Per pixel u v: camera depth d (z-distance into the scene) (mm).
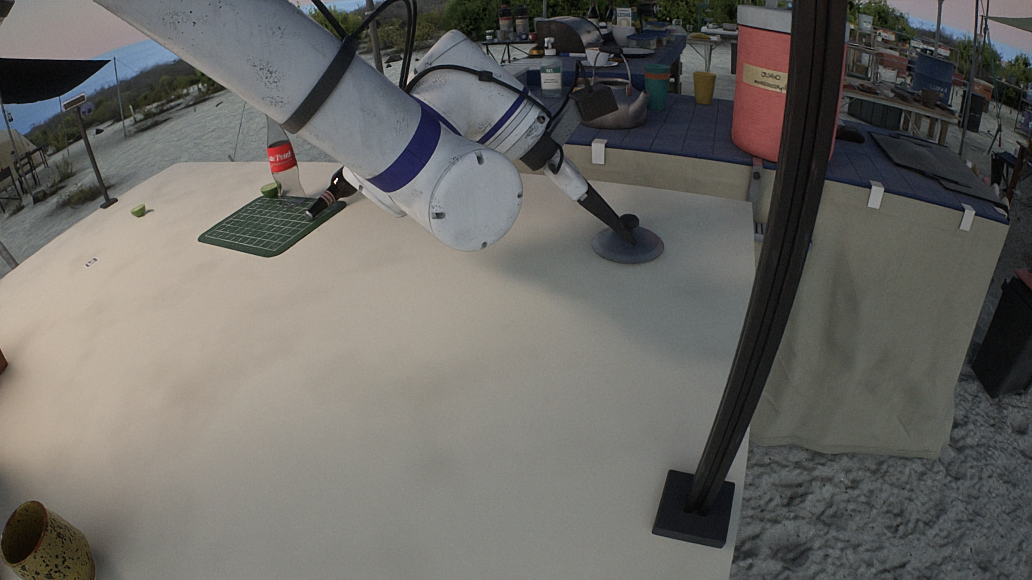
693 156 1023
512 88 529
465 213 421
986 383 1251
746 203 782
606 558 320
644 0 2564
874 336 1009
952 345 913
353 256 732
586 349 518
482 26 11092
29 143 10147
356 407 470
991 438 1075
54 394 484
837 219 928
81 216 4100
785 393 1191
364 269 696
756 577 973
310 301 637
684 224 732
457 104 525
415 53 10710
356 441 433
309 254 752
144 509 350
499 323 567
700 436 404
